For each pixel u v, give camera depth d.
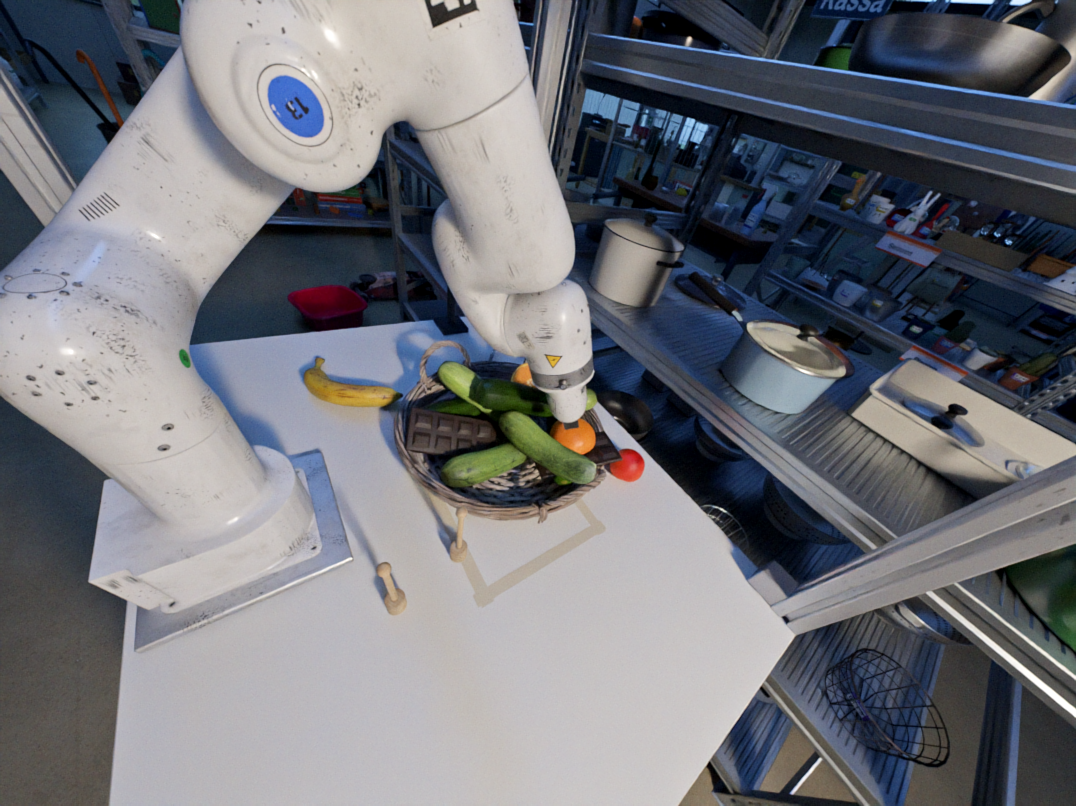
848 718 0.612
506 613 0.383
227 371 0.535
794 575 0.803
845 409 0.638
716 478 0.975
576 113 0.657
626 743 0.327
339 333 0.663
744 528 0.869
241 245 0.282
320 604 0.350
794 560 0.833
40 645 0.788
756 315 0.907
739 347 0.590
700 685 0.376
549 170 0.230
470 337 0.756
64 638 0.805
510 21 0.170
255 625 0.326
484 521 0.455
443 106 0.178
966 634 0.399
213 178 0.240
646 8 6.496
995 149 0.296
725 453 0.939
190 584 0.302
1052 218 0.587
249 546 0.313
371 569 0.383
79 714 0.731
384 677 0.321
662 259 0.684
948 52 0.325
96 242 0.216
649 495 0.552
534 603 0.397
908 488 0.505
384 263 2.512
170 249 0.251
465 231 0.251
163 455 0.236
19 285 0.175
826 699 0.627
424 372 0.541
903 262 3.854
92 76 3.873
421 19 0.151
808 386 0.531
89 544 0.941
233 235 0.271
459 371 0.488
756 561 0.806
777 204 5.405
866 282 3.802
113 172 0.224
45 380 0.177
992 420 0.682
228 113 0.147
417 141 2.537
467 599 0.384
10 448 1.066
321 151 0.164
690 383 0.600
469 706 0.320
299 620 0.337
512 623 0.377
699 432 0.982
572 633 0.384
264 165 0.165
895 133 0.337
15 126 0.330
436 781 0.282
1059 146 0.274
